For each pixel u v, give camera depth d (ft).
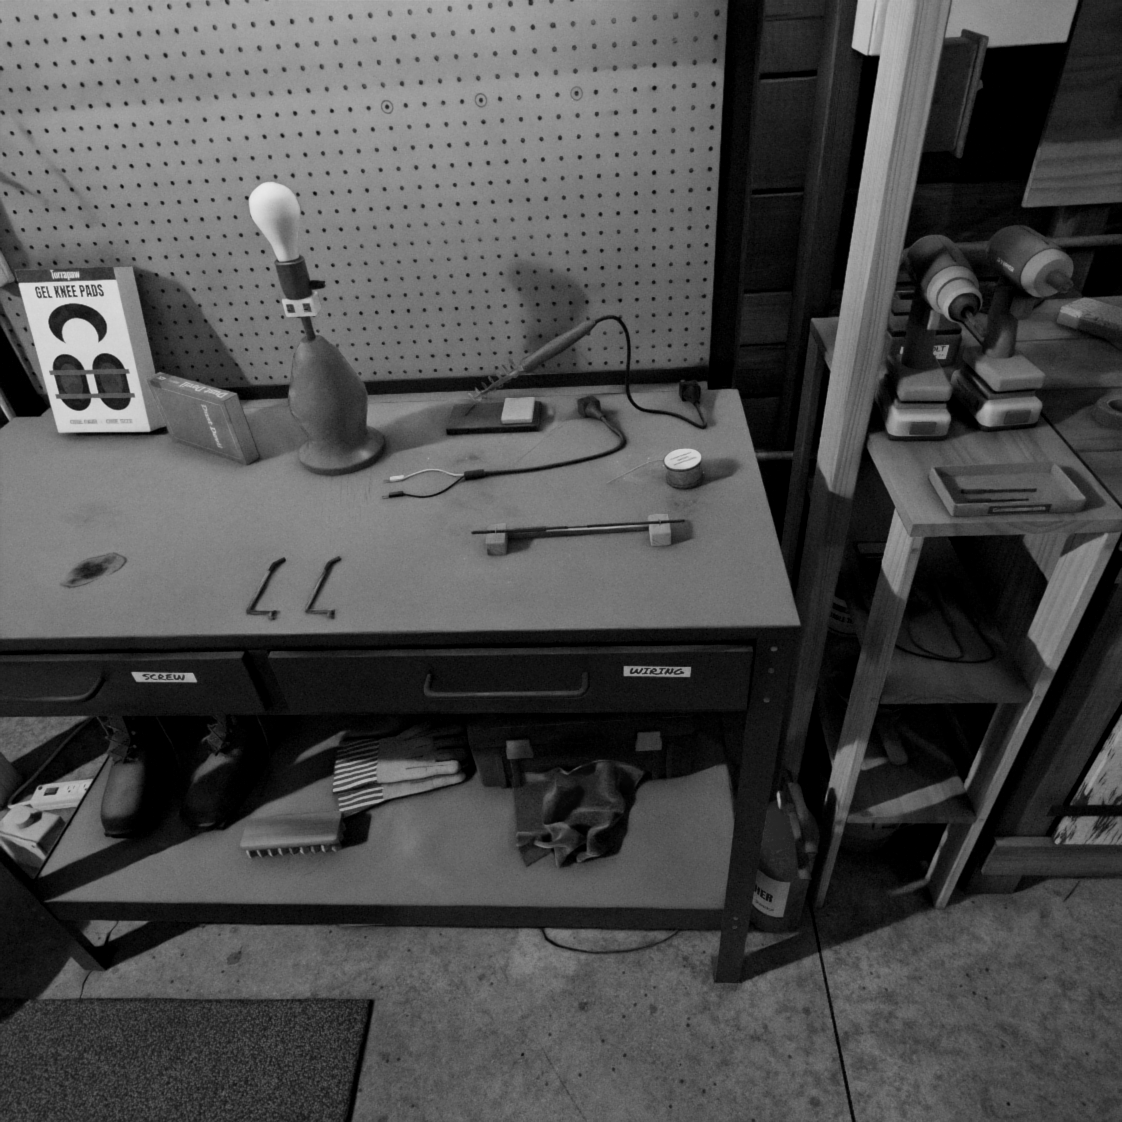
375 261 3.901
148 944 5.001
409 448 3.876
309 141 3.573
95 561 3.326
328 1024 4.536
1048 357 4.015
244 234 3.848
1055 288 3.074
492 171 3.616
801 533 6.140
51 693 3.168
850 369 3.354
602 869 4.307
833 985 4.536
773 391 5.387
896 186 2.891
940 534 3.063
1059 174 4.127
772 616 2.794
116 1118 4.242
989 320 3.488
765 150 4.459
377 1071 4.353
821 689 4.968
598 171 3.595
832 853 4.506
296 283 3.303
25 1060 4.497
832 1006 4.451
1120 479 3.171
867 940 4.717
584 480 3.550
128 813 4.591
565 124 3.481
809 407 4.716
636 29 3.248
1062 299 4.552
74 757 6.217
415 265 3.904
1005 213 4.614
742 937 4.232
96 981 4.842
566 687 3.000
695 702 3.019
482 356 4.192
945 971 4.553
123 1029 4.592
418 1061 4.377
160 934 5.046
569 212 3.713
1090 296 4.889
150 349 4.258
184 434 4.001
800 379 4.980
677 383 4.213
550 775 4.668
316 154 3.606
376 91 3.435
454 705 3.097
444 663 2.948
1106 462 3.268
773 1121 4.050
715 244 3.802
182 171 3.679
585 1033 4.429
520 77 3.376
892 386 3.569
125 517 3.572
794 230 4.726
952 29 3.499
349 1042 4.455
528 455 3.749
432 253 3.863
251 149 3.605
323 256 3.898
